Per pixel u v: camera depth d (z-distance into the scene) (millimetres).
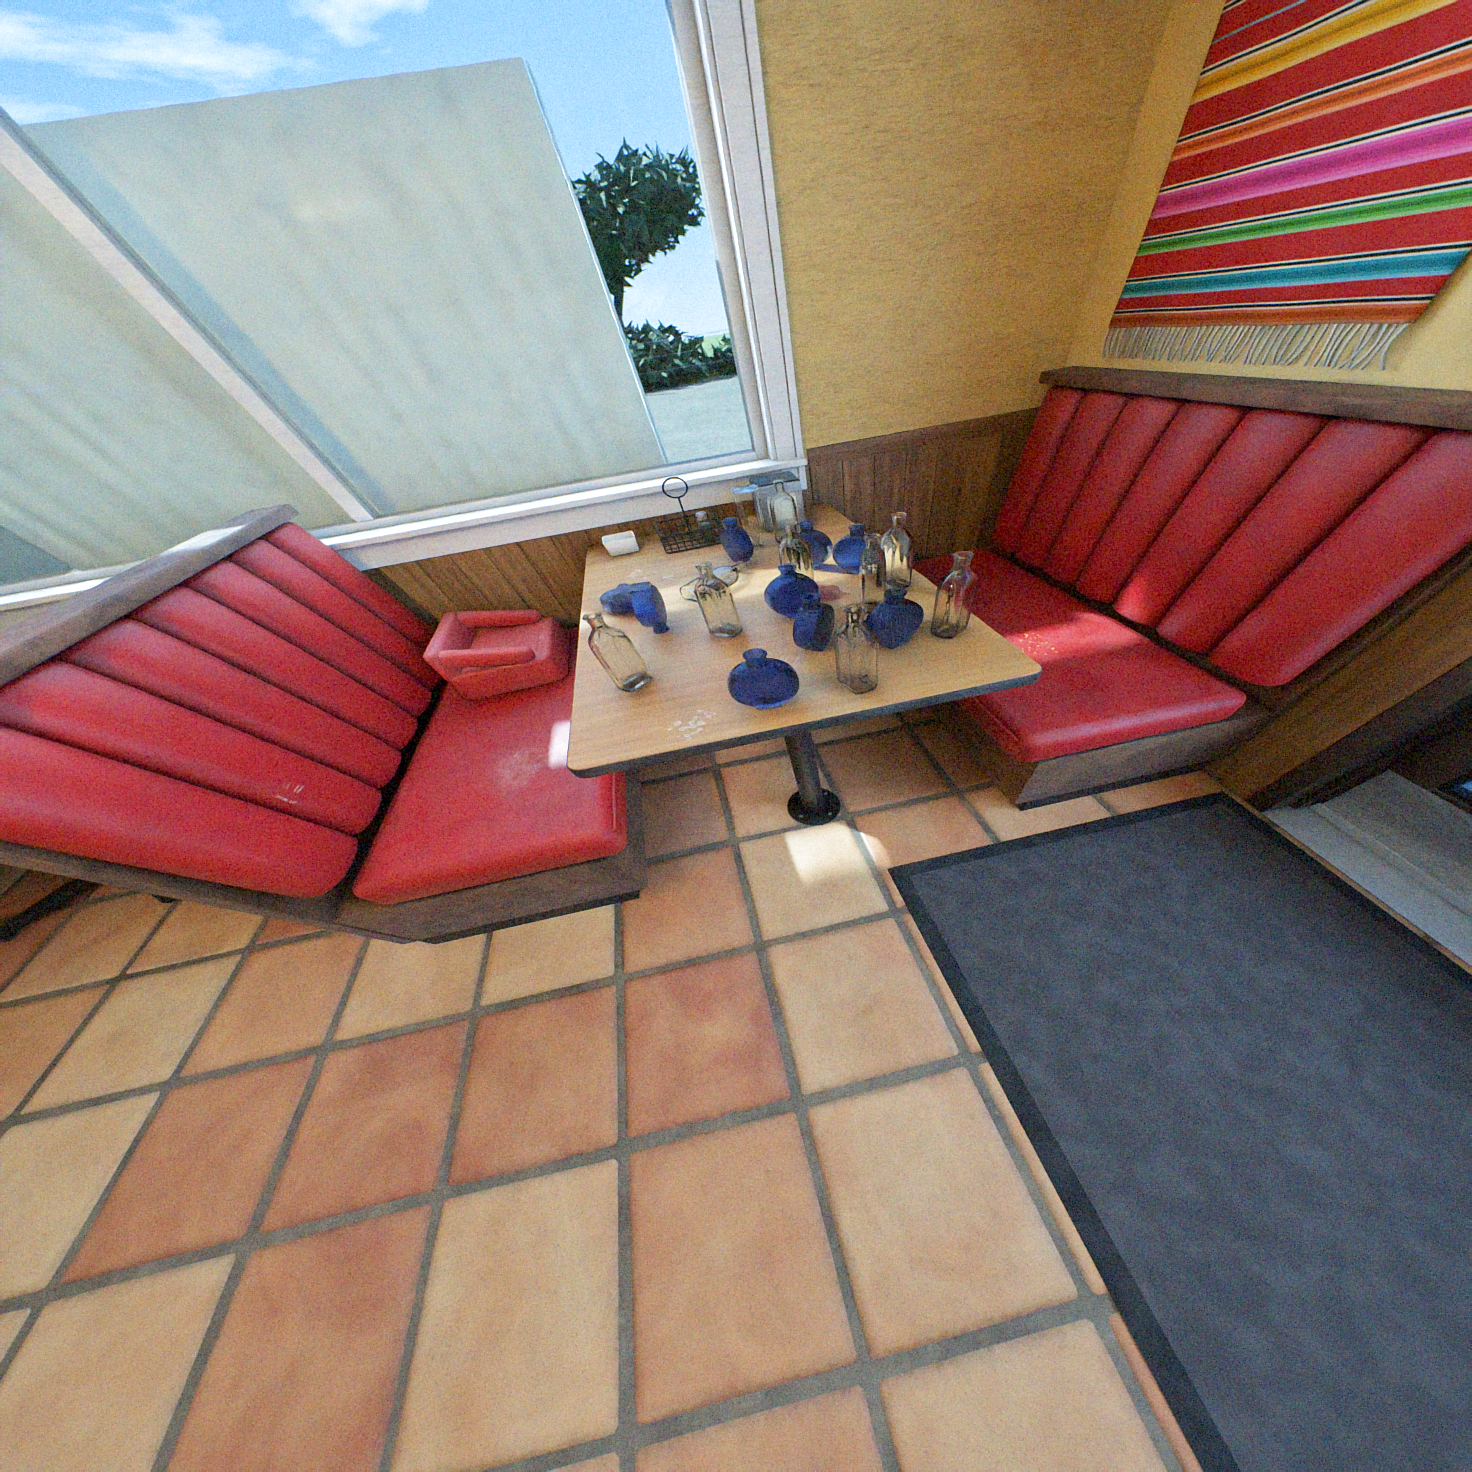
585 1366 669
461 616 1338
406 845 927
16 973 1272
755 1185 786
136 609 766
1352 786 1066
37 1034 1133
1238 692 966
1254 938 965
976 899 1095
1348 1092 779
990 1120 812
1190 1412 584
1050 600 1314
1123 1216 708
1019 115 892
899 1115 830
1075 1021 896
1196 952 959
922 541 1632
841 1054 907
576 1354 677
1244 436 857
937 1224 728
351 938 1224
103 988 1204
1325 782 1057
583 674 862
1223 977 921
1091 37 836
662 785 1497
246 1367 706
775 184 900
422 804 1008
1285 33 712
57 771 590
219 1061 1036
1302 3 688
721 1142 832
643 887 1122
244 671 879
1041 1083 835
